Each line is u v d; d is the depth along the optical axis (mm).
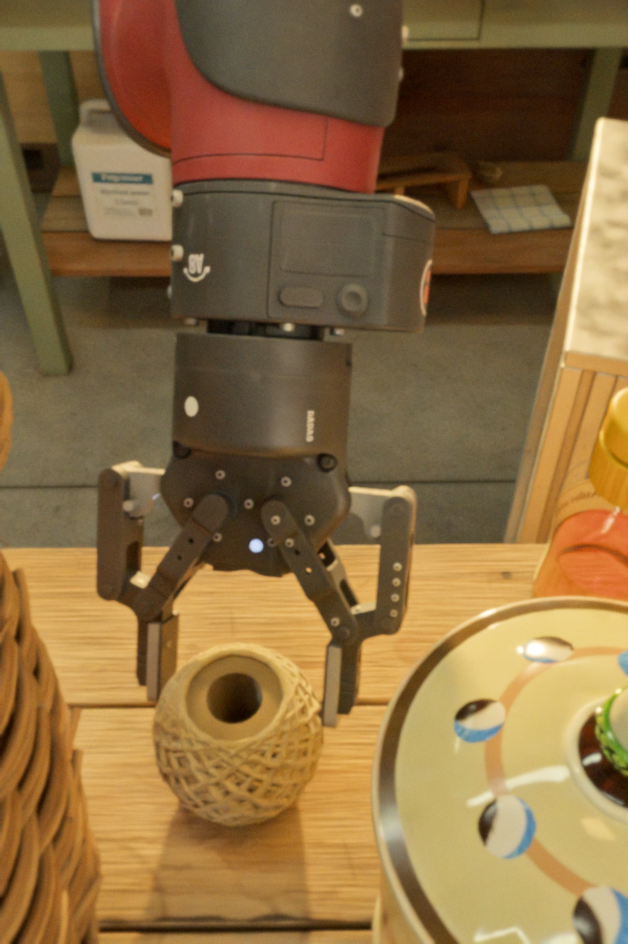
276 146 339
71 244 1872
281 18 328
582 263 749
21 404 1873
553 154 2231
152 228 1839
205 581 500
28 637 266
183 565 392
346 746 434
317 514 383
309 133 340
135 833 406
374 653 469
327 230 347
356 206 345
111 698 451
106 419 1841
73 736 312
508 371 1939
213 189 347
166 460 1762
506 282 2158
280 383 356
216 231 348
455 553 513
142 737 437
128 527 407
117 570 404
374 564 508
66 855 281
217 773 366
